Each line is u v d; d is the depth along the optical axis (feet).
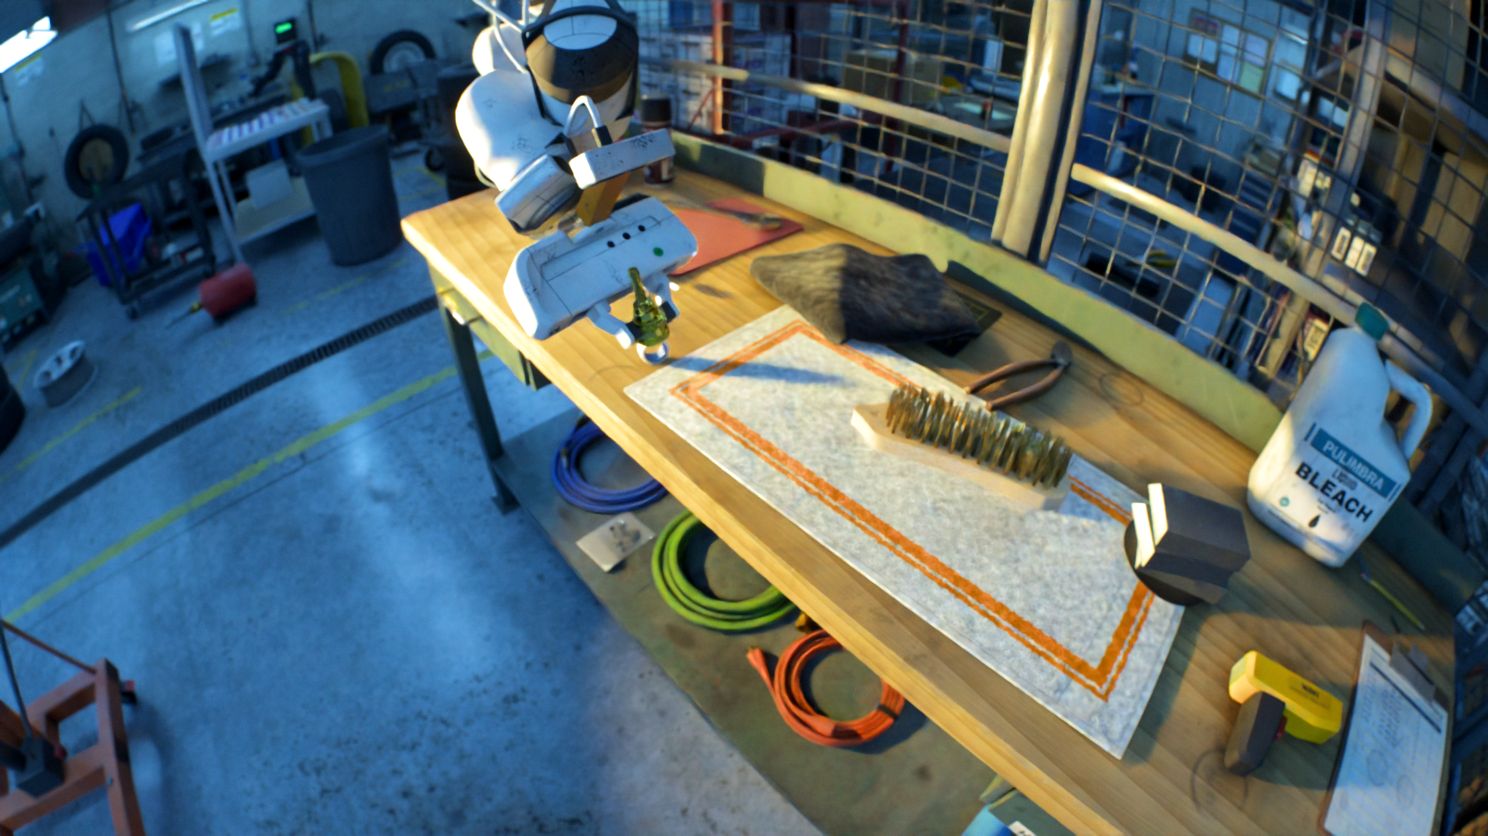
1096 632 1.497
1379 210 3.268
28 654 3.507
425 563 5.194
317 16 13.713
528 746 3.957
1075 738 1.270
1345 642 1.273
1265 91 1.541
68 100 8.986
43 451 6.068
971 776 3.155
